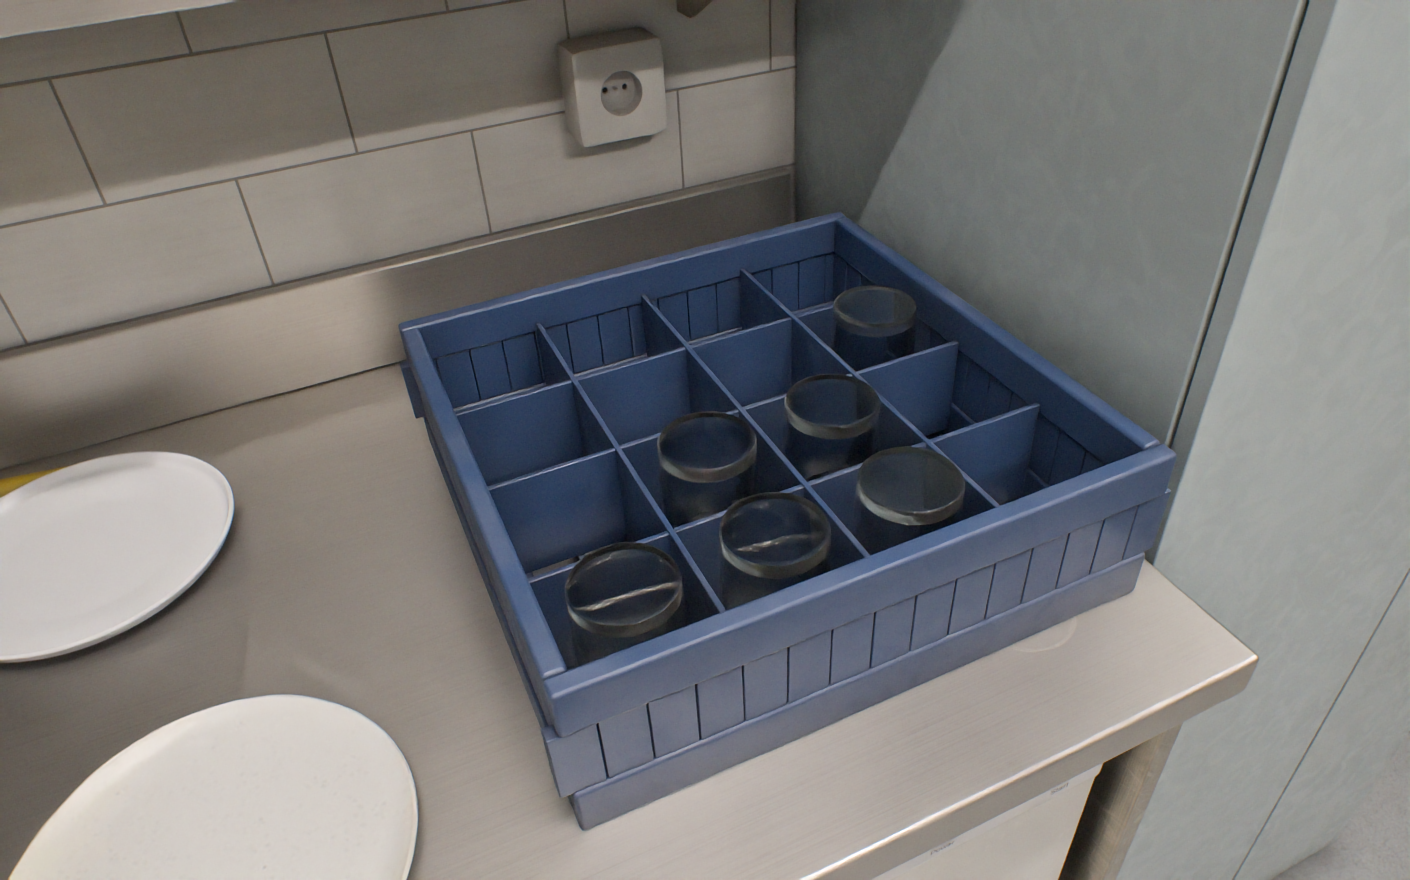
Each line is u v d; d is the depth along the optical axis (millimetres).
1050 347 726
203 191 787
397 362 931
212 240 811
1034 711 585
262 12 735
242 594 694
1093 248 655
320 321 874
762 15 910
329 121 799
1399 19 486
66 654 656
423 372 693
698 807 545
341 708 586
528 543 666
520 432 726
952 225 793
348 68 783
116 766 562
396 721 601
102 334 801
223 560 723
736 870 515
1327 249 571
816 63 912
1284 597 832
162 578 697
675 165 958
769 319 818
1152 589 658
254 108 770
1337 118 508
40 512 760
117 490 780
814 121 948
